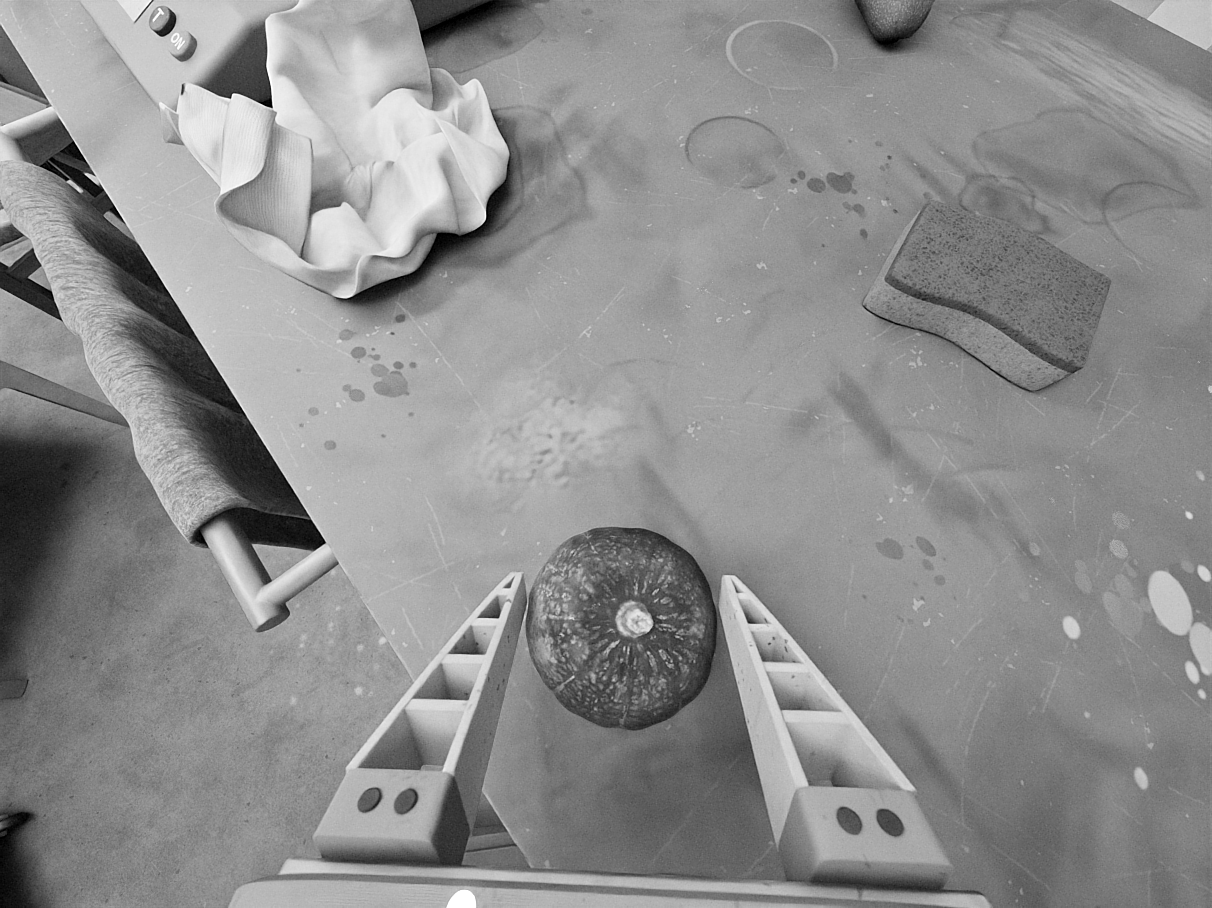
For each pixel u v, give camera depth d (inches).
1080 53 12.91
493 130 10.81
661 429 8.69
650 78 12.17
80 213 12.38
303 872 3.37
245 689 38.25
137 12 10.74
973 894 3.17
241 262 9.84
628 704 5.53
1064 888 6.41
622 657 5.59
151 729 37.13
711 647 5.98
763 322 9.57
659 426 8.71
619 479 8.33
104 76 11.78
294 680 38.55
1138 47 13.06
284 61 9.25
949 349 9.44
